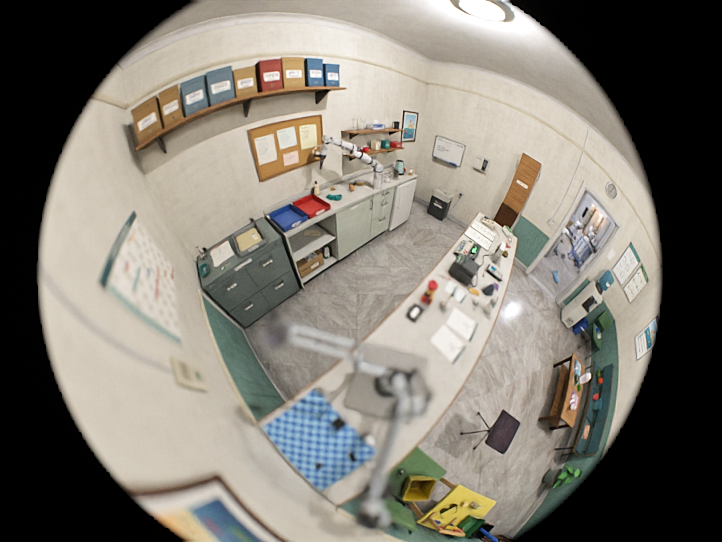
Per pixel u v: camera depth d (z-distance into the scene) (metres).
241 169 1.299
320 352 1.778
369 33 0.773
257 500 0.191
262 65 0.591
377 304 2.137
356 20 0.515
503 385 1.361
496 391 1.338
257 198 1.609
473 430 1.115
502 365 1.520
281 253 1.664
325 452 0.580
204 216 1.287
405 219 3.074
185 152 0.818
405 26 0.529
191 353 0.587
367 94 1.519
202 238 1.384
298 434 0.634
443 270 1.271
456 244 1.460
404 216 2.975
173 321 0.574
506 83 0.872
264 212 1.753
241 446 0.407
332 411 0.722
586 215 2.443
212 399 0.502
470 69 1.095
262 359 1.694
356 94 1.450
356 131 1.664
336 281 2.349
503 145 1.663
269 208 1.768
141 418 0.120
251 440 0.497
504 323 1.866
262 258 1.530
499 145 1.718
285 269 1.828
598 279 0.954
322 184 2.063
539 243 1.952
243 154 1.219
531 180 1.542
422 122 2.453
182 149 0.781
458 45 0.599
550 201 1.470
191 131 0.742
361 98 1.525
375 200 2.200
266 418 0.670
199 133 0.806
